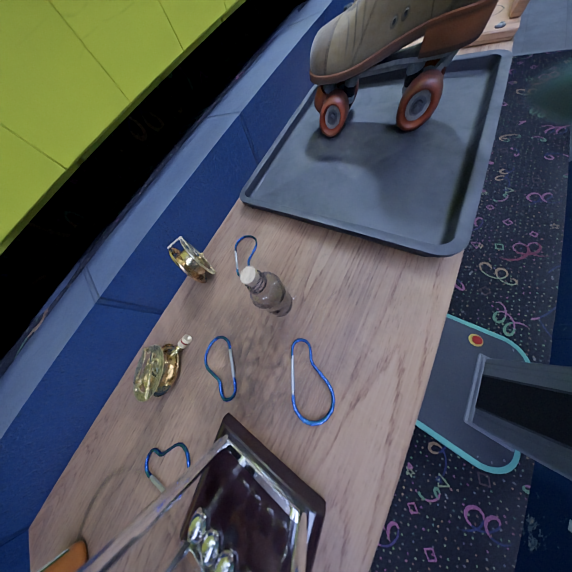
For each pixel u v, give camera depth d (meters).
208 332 0.225
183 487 0.097
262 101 0.287
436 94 0.189
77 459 0.219
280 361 0.178
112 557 0.062
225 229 0.298
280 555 0.109
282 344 0.184
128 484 0.182
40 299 0.263
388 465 0.121
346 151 0.262
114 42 0.178
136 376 0.202
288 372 0.171
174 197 0.224
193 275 0.222
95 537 0.171
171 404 0.202
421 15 0.161
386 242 0.169
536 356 0.653
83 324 0.188
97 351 0.210
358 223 0.205
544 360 0.641
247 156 0.306
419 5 0.157
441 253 0.145
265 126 0.315
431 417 0.524
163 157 0.306
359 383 0.147
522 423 0.367
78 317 0.192
